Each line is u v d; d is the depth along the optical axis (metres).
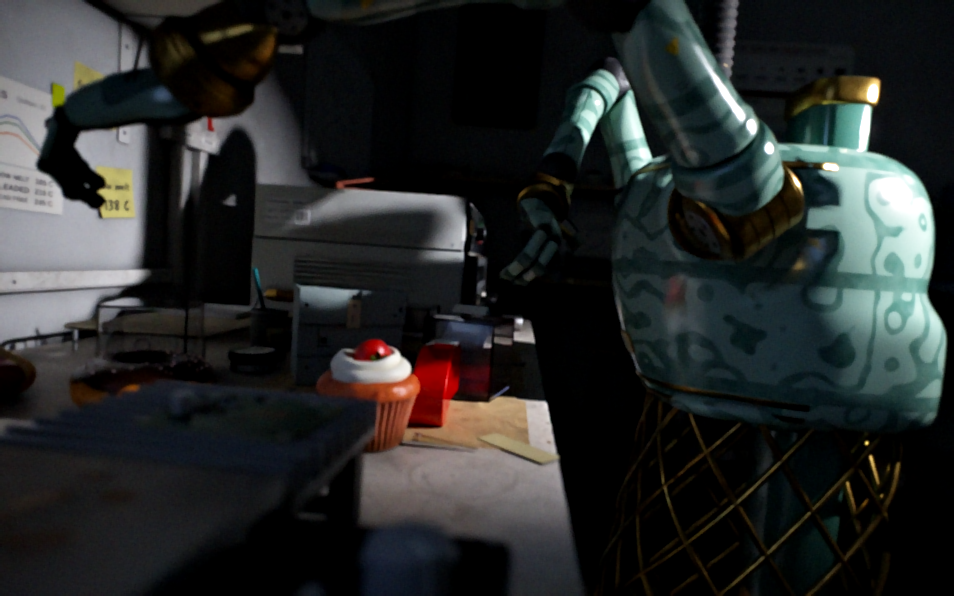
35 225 0.687
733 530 0.819
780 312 0.551
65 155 0.377
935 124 2.667
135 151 0.853
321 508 0.286
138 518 0.155
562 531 0.301
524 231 2.726
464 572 0.173
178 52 0.327
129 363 0.473
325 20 0.334
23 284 0.658
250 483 0.182
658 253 0.588
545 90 2.720
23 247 0.673
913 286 0.566
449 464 0.386
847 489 0.711
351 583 0.163
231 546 0.177
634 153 0.824
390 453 0.400
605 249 2.758
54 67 0.698
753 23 2.666
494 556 0.184
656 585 1.634
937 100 2.660
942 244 2.671
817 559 0.638
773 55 2.672
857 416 0.562
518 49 2.712
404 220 0.956
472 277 0.973
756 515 0.692
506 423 0.489
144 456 0.203
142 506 0.162
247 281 1.237
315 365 0.574
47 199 0.700
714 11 0.646
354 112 1.867
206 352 0.715
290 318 0.856
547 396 2.482
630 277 0.632
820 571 0.639
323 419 0.253
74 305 0.757
